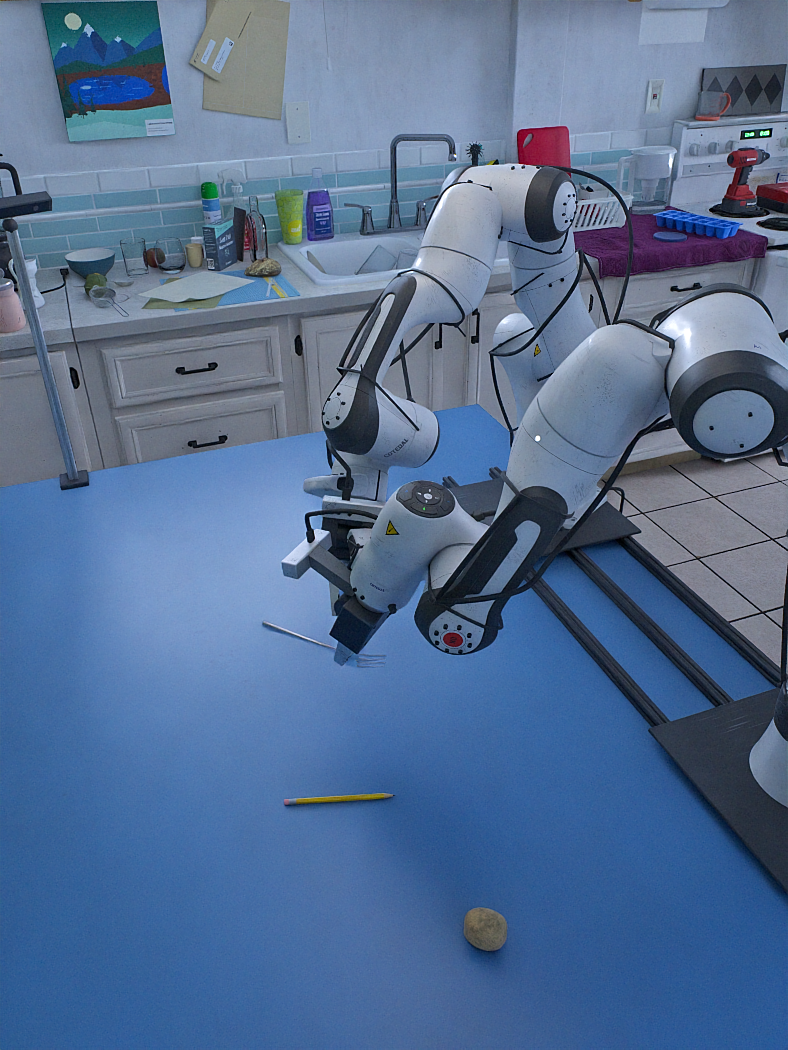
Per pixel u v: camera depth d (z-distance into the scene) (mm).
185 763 1194
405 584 1069
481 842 1076
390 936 971
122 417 2436
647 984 919
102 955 957
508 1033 879
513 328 1535
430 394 2757
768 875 1029
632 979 924
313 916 993
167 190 2727
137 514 1770
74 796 1148
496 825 1097
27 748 1223
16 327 2206
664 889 1016
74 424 2388
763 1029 878
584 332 1433
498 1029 882
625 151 3231
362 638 1131
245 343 2452
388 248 2930
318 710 1278
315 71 2715
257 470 1925
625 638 1408
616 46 3024
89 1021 895
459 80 2889
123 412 2442
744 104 3290
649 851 1061
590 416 836
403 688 1316
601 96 3098
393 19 2721
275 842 1081
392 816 1112
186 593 1533
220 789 1154
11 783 1169
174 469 1935
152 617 1476
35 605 1510
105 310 2349
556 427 860
